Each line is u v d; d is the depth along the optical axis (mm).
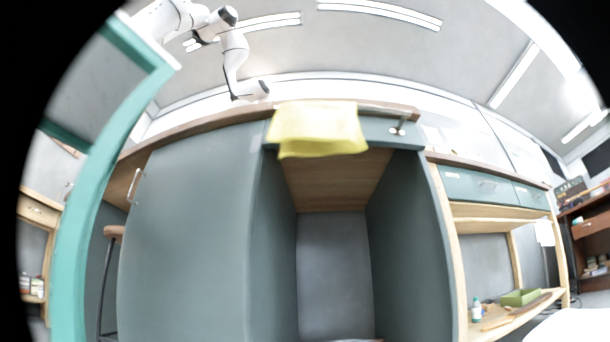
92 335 313
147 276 262
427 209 372
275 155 487
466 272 897
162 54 99
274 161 477
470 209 566
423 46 1016
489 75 1042
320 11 735
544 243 481
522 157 1301
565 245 982
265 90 576
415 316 427
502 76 955
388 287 640
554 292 457
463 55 949
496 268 904
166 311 247
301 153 283
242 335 246
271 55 1204
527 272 894
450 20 607
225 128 369
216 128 374
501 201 515
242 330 249
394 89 1396
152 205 307
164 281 262
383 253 693
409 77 1456
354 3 652
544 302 422
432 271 360
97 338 215
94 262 426
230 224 297
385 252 670
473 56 904
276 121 275
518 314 431
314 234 942
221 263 277
